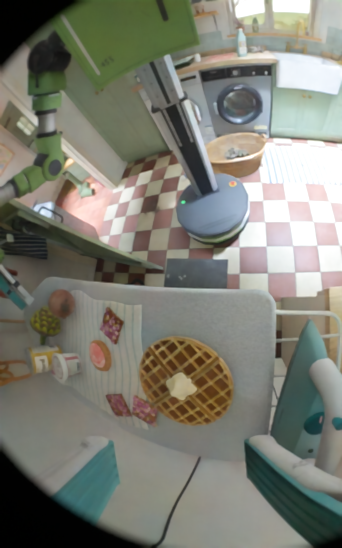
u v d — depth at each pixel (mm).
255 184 1321
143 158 1682
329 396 109
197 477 142
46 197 1770
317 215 1176
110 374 232
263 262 1140
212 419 182
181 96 409
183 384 194
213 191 1027
